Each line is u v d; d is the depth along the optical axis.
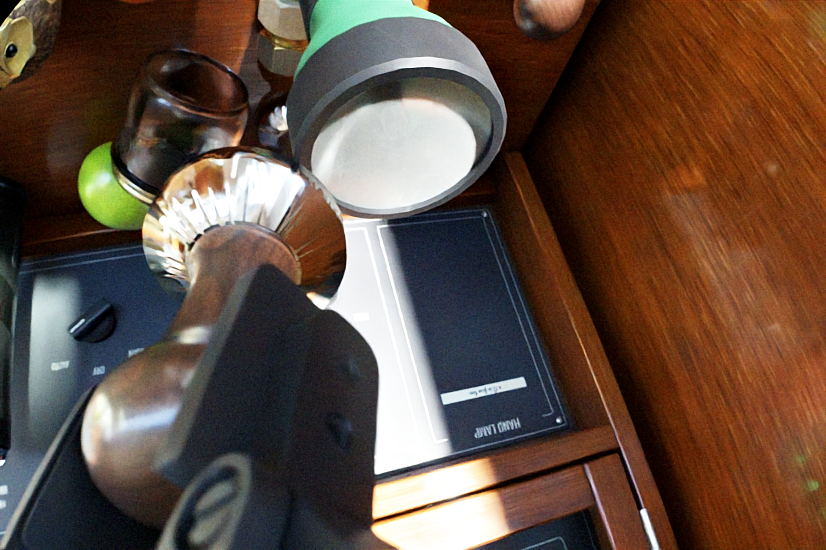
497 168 0.492
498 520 0.330
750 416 0.303
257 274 0.070
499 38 0.342
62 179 0.347
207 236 0.113
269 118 0.343
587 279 0.458
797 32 0.218
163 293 0.390
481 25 0.327
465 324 0.440
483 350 0.434
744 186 0.279
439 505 0.327
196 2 0.256
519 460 0.349
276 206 0.117
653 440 0.404
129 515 0.071
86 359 0.354
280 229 0.119
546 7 0.228
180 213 0.113
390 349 0.414
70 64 0.262
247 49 0.297
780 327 0.272
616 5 0.347
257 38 0.292
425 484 0.328
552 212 0.496
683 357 0.356
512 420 0.412
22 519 0.067
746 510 0.314
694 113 0.304
